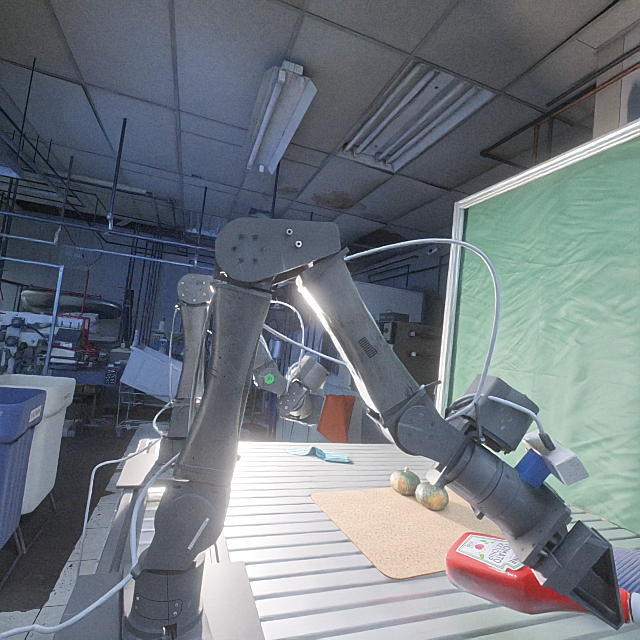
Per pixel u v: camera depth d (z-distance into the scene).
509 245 1.293
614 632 0.517
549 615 0.529
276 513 0.749
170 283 6.786
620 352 0.927
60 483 2.747
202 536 0.352
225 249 0.368
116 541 0.519
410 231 4.936
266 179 3.771
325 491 0.884
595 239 1.020
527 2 1.647
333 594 0.522
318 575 0.561
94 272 6.393
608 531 0.838
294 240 0.378
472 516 0.830
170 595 0.351
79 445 3.603
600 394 0.959
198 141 3.202
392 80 2.220
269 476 0.942
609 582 0.370
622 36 1.755
